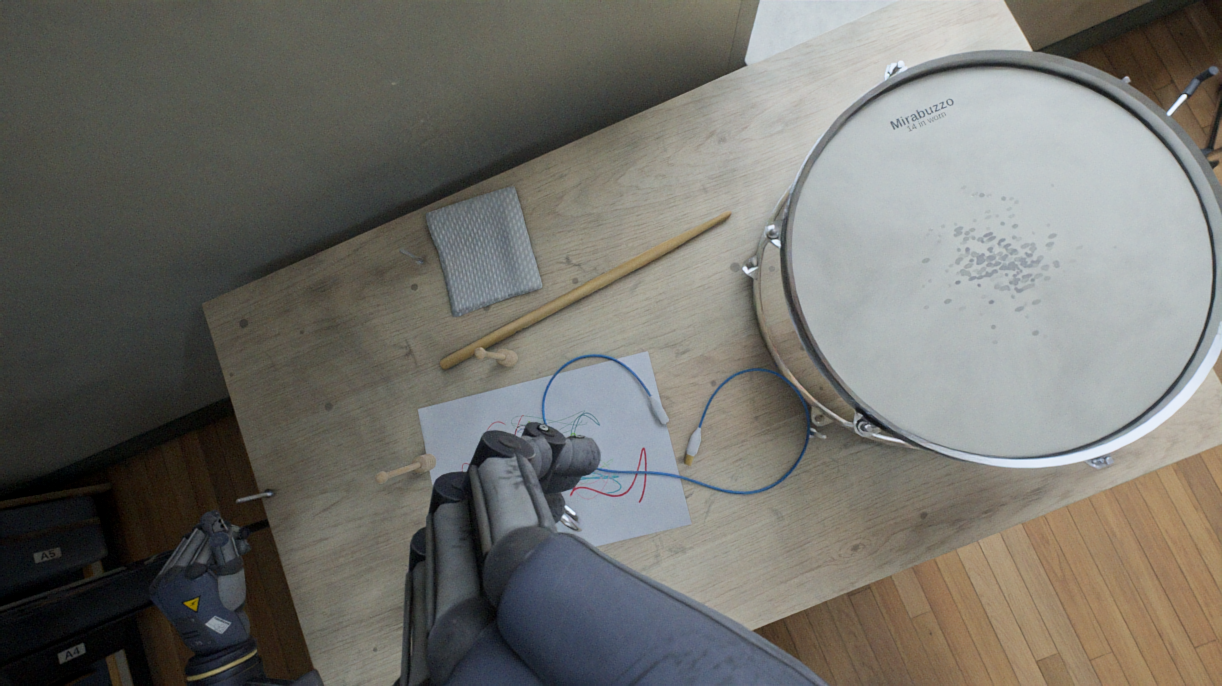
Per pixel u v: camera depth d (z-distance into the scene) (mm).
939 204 453
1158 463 557
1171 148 442
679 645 72
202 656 517
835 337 448
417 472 593
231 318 660
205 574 510
